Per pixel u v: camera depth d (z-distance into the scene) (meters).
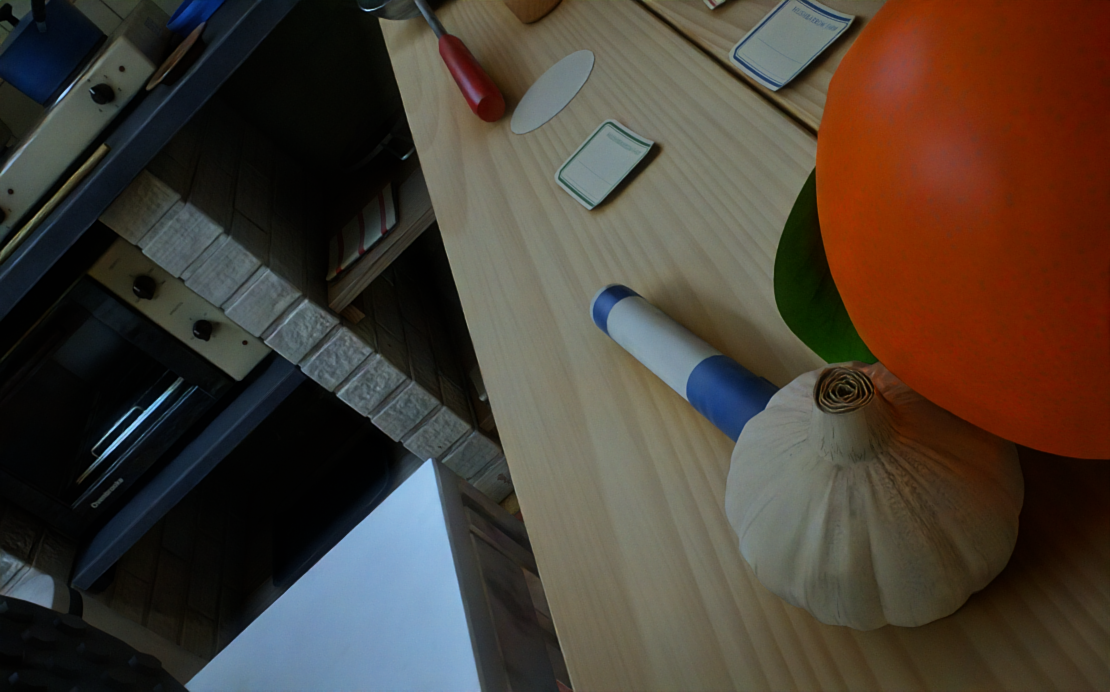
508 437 0.375
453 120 0.635
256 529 2.256
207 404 1.738
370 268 1.615
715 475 0.290
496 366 0.413
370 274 1.620
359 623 0.443
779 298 0.247
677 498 0.295
